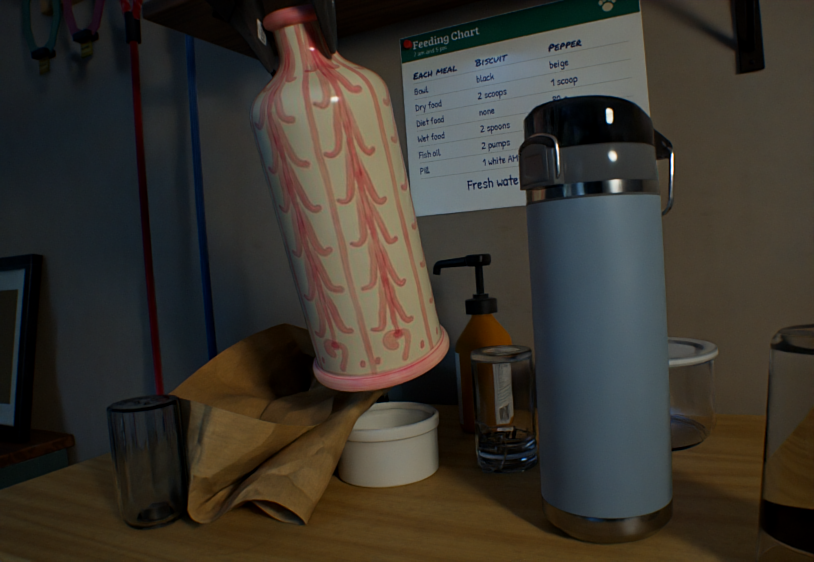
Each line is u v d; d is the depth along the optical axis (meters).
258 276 0.858
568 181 0.335
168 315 0.945
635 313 0.332
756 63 0.563
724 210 0.590
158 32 0.921
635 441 0.334
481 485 0.455
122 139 0.971
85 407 1.059
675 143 0.606
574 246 0.336
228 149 0.869
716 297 0.598
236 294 0.878
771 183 0.570
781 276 0.571
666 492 0.346
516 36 0.670
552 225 0.343
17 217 1.119
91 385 1.047
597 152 0.329
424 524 0.394
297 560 0.355
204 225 0.819
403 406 0.541
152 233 0.951
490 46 0.684
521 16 0.666
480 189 0.700
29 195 1.098
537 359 0.368
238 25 0.360
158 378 0.875
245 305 0.872
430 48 0.717
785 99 0.559
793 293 0.567
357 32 0.755
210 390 0.536
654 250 0.339
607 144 0.329
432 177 0.726
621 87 0.624
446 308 0.732
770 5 0.559
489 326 0.597
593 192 0.330
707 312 0.603
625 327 0.331
